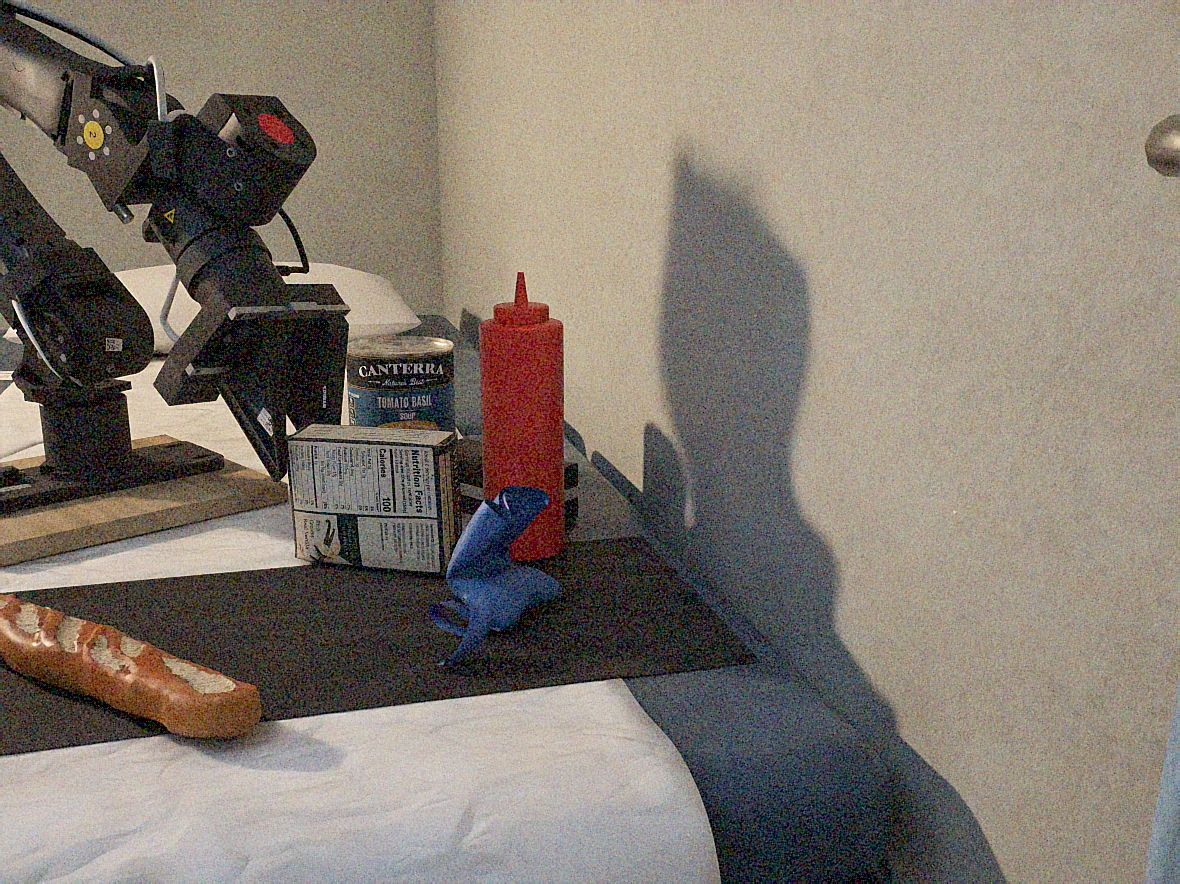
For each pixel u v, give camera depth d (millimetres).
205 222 786
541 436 769
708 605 719
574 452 1077
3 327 1963
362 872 466
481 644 663
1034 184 472
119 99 783
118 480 896
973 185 512
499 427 768
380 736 562
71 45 1889
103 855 462
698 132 830
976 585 530
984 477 518
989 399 510
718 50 785
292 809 490
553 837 487
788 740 561
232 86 1964
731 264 786
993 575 516
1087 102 439
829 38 632
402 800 497
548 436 773
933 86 538
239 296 744
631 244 1001
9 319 875
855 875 559
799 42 667
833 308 647
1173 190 401
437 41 2000
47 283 872
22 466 963
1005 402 499
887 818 559
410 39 2019
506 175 1504
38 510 851
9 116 1891
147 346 892
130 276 1542
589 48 1089
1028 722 499
